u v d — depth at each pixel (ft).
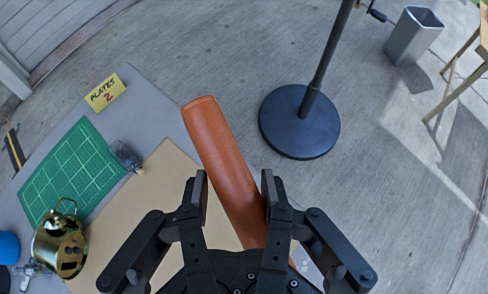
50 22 4.630
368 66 5.199
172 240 0.445
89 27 5.603
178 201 1.565
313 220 0.432
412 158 4.355
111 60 5.082
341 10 2.173
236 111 4.607
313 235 0.450
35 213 1.444
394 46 4.987
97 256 1.386
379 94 4.903
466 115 4.864
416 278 3.461
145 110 1.816
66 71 4.984
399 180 4.176
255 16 5.682
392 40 4.975
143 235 0.384
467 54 5.856
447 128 4.673
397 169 4.259
